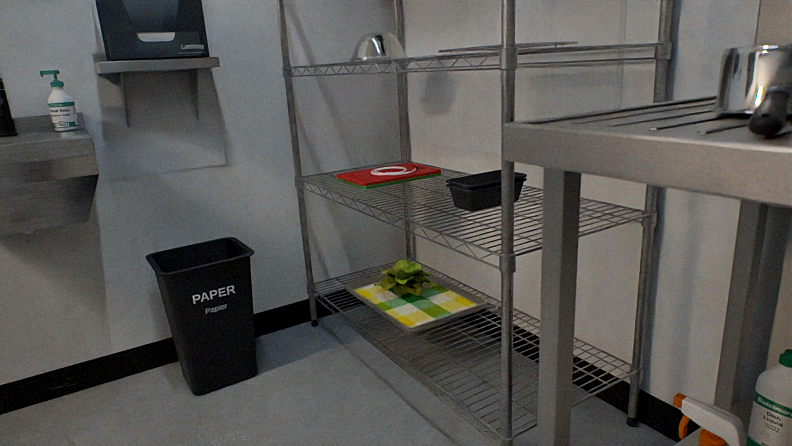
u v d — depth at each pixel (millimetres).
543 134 694
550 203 763
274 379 1829
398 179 1818
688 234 1288
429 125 2106
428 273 1984
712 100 984
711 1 1137
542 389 855
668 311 1375
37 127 1590
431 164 2154
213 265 1662
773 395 952
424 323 1704
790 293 1121
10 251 1635
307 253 2102
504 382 1169
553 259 779
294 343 2065
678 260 1324
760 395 974
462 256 2097
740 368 1171
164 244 1872
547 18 1515
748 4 1078
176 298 1624
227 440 1535
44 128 1599
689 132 614
